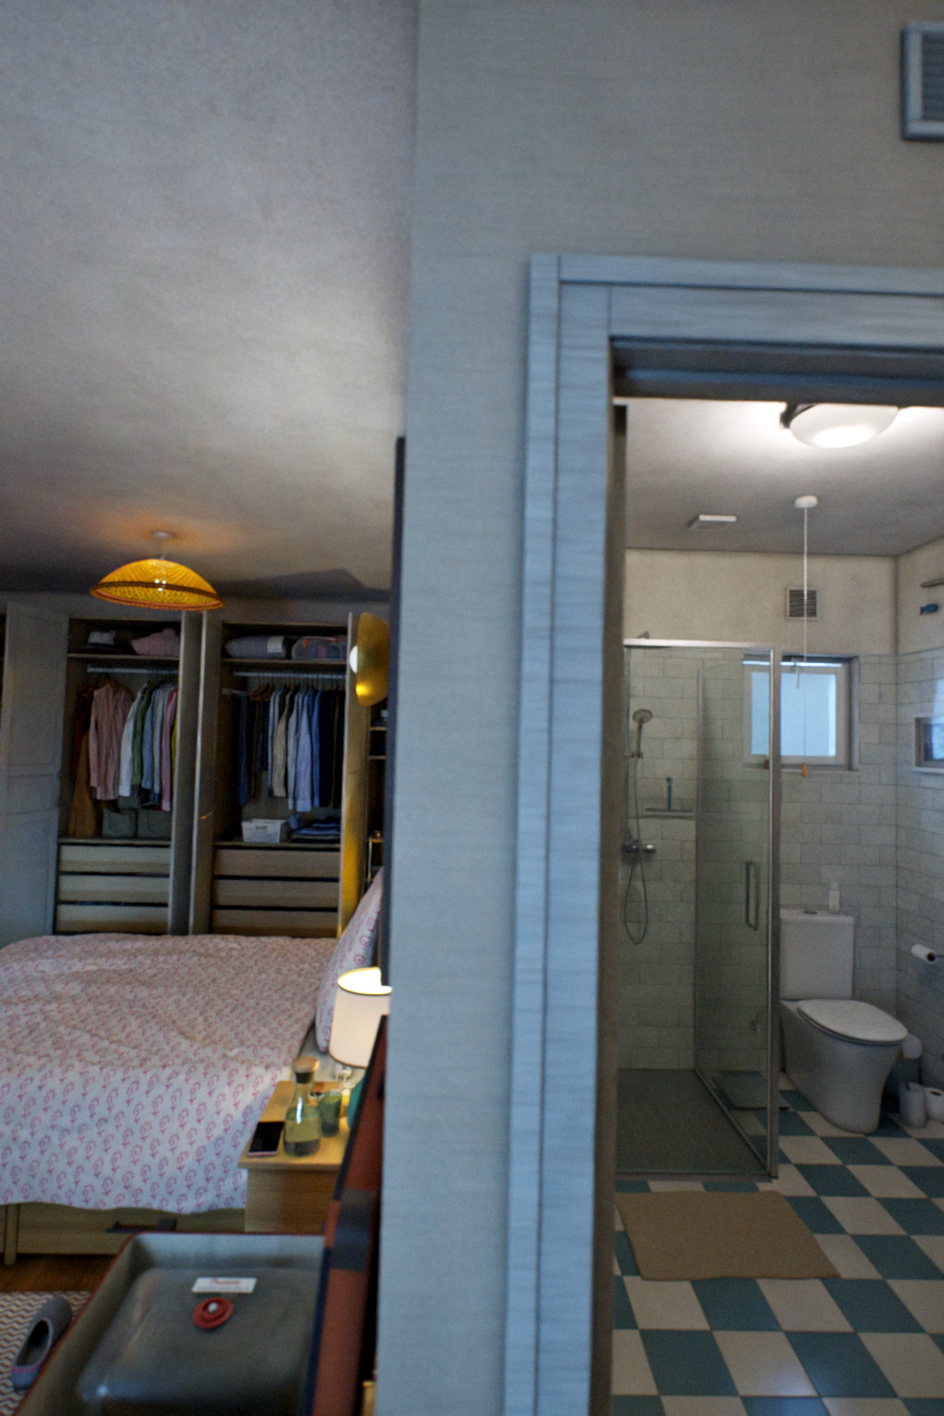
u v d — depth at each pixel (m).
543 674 0.754
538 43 0.804
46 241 1.498
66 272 1.598
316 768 4.801
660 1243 2.353
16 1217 2.195
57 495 3.135
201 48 1.066
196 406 2.241
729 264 0.779
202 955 3.398
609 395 0.786
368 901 2.655
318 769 4.800
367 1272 0.777
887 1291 2.176
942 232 0.802
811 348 0.793
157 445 2.556
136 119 1.193
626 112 0.802
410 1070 0.748
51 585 5.127
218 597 3.676
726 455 2.510
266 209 1.390
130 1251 1.325
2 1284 2.111
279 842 4.780
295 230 1.446
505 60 0.802
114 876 4.735
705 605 3.738
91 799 4.854
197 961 3.308
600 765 0.756
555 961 0.745
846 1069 3.041
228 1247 1.345
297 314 1.735
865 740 3.720
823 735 3.805
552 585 0.760
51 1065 2.298
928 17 0.814
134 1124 2.193
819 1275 2.228
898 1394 1.829
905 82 0.805
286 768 4.918
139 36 1.050
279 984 3.041
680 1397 1.805
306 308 1.709
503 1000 0.753
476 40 0.803
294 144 1.235
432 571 0.773
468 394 0.783
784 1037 3.540
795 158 0.803
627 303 0.780
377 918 2.542
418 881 0.757
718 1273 2.225
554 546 0.766
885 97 0.808
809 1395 1.820
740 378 0.837
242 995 2.910
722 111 0.804
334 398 2.163
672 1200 2.574
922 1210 2.564
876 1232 2.441
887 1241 2.397
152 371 2.029
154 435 2.470
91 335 1.852
